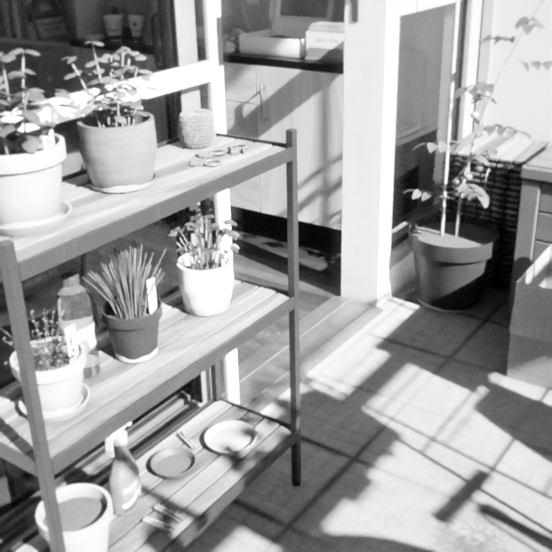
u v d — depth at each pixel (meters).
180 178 1.458
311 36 2.986
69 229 1.245
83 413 1.370
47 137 1.209
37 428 1.203
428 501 1.901
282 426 1.924
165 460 1.809
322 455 2.072
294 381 1.838
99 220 1.269
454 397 2.299
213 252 1.678
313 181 3.158
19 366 1.165
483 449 2.076
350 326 2.694
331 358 2.517
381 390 2.343
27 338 1.148
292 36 3.306
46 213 1.225
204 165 1.529
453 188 2.938
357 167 2.669
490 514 1.854
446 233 2.785
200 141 1.620
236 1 3.604
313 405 2.281
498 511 1.863
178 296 1.778
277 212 3.322
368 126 2.590
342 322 2.721
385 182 2.661
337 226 3.166
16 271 1.105
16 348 1.152
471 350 2.538
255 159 1.557
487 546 1.760
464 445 2.094
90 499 1.556
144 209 1.293
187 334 1.617
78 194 1.390
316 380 2.402
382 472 2.003
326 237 3.445
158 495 1.708
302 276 3.085
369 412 2.242
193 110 1.645
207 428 1.925
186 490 1.720
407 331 2.663
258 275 3.105
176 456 1.821
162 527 1.606
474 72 3.085
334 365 2.478
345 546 1.774
